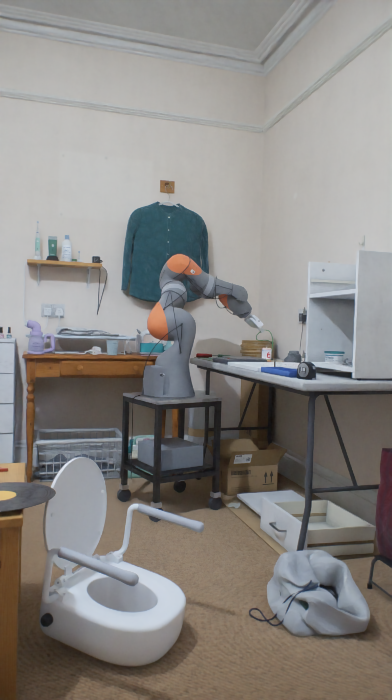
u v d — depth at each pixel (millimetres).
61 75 3516
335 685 1425
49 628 1513
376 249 2618
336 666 1506
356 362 2056
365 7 2739
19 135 3457
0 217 3444
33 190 3494
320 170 3144
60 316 3564
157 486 2584
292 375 2114
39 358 3095
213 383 3895
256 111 3908
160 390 2710
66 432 3534
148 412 3767
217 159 3839
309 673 1472
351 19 2860
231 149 3865
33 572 2028
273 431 3694
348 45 2883
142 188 3695
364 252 2047
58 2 3222
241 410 3866
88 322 3626
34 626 1665
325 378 2119
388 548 1931
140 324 3727
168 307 2777
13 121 3444
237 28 3447
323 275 2429
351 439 2795
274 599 1824
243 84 3872
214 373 3894
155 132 3705
